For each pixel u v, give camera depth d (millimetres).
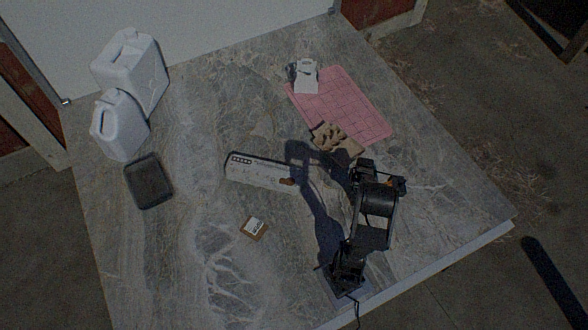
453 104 2640
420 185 1486
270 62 1831
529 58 2868
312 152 1566
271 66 1817
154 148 1578
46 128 2055
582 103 2643
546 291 1987
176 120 1653
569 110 2611
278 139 1600
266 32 1936
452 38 2983
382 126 1630
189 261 1334
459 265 2061
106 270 1318
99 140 1422
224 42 1862
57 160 2260
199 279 1302
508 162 2396
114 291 1281
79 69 1615
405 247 1358
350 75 1786
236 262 1332
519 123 2554
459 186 1483
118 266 1325
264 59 1841
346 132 1614
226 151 1570
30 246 2122
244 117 1660
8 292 1992
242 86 1752
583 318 1917
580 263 2063
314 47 1883
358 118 1653
